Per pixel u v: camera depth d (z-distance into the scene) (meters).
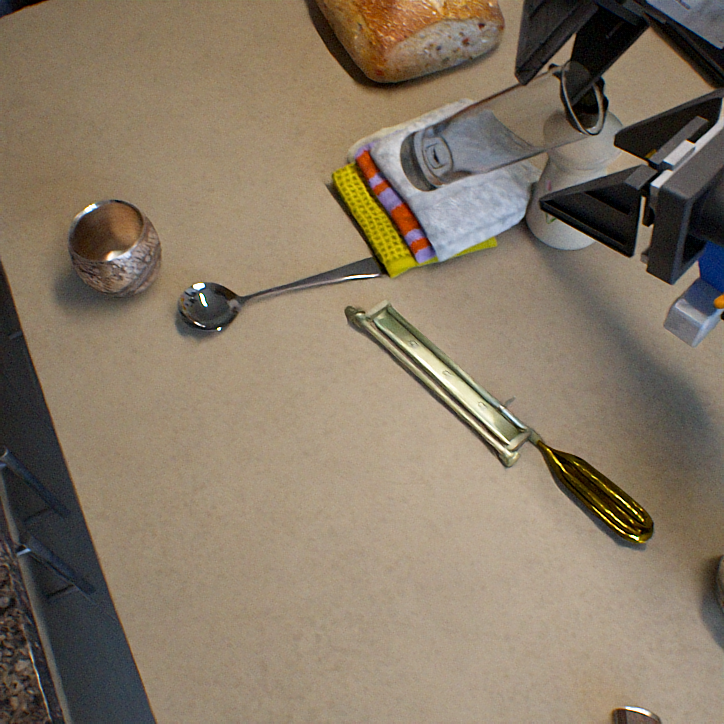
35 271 0.820
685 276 0.775
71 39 0.987
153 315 0.787
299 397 0.736
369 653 0.628
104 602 1.113
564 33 0.579
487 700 0.607
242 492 0.696
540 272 0.785
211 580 0.662
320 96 0.914
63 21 1.005
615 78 0.903
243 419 0.729
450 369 0.737
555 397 0.722
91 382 0.755
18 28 1.005
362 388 0.737
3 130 0.919
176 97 0.927
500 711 0.602
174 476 0.707
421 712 0.605
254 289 0.794
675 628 0.623
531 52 0.595
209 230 0.832
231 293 0.785
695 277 0.773
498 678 0.614
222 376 0.751
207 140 0.891
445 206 0.766
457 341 0.755
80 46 0.980
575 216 0.562
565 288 0.775
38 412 1.224
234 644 0.636
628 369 0.731
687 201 0.473
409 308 0.774
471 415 0.719
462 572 0.654
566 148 0.691
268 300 0.787
